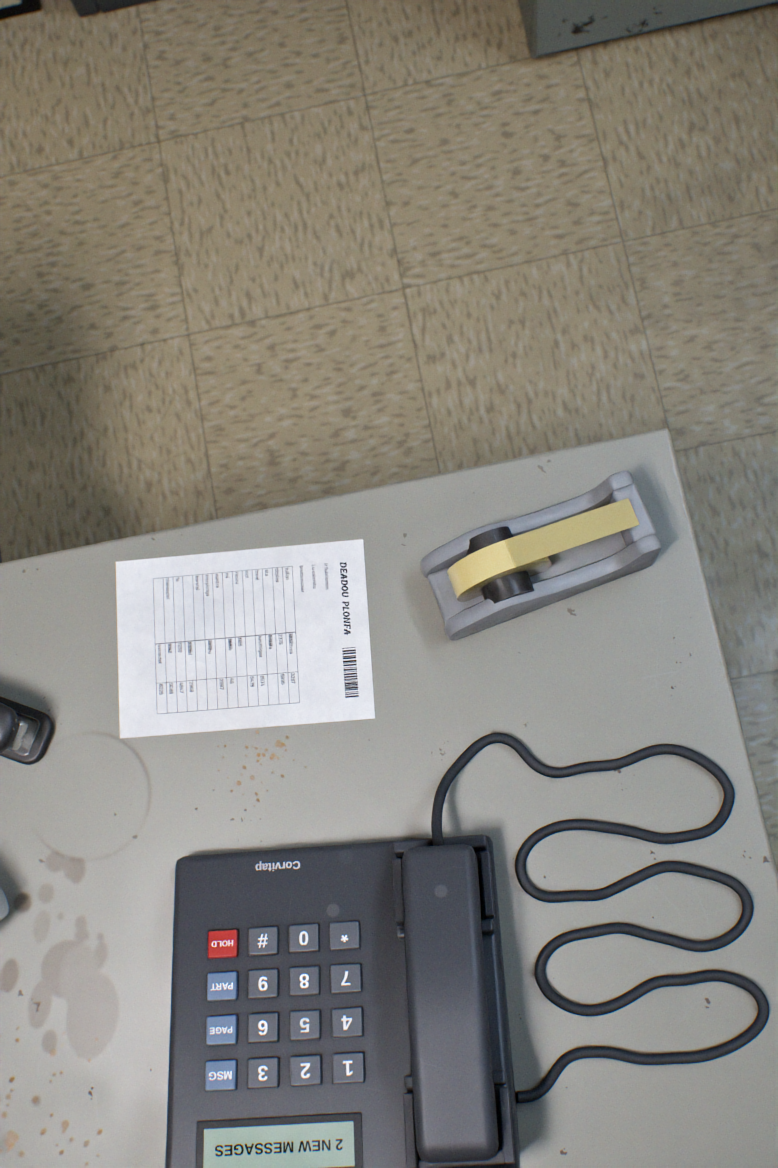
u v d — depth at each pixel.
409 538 0.884
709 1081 0.791
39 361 1.778
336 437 1.707
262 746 0.865
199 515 1.705
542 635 0.860
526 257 1.731
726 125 1.740
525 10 1.748
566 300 1.712
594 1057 0.796
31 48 1.886
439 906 0.757
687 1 1.697
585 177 1.746
